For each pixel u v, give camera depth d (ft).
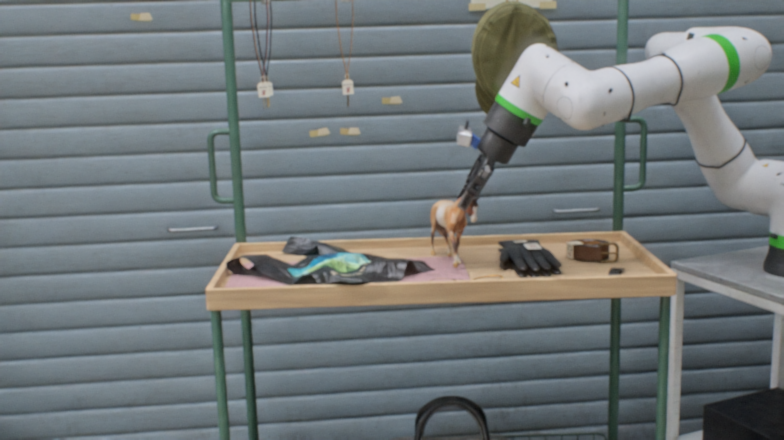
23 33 7.485
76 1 7.481
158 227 7.911
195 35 7.625
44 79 7.566
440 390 8.495
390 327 8.314
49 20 7.475
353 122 7.904
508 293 5.806
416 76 7.878
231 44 6.713
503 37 6.173
